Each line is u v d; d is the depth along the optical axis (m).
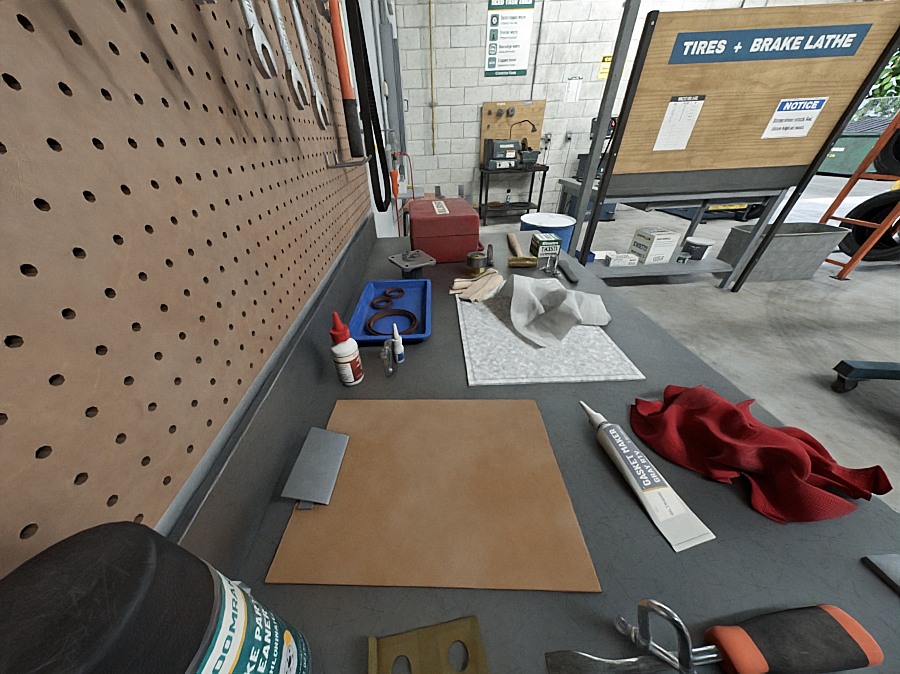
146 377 0.197
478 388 0.471
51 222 0.152
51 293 0.150
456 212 0.893
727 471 0.331
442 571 0.273
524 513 0.312
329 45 0.664
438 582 0.266
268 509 0.327
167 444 0.210
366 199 1.009
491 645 0.235
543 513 0.311
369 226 1.038
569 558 0.278
